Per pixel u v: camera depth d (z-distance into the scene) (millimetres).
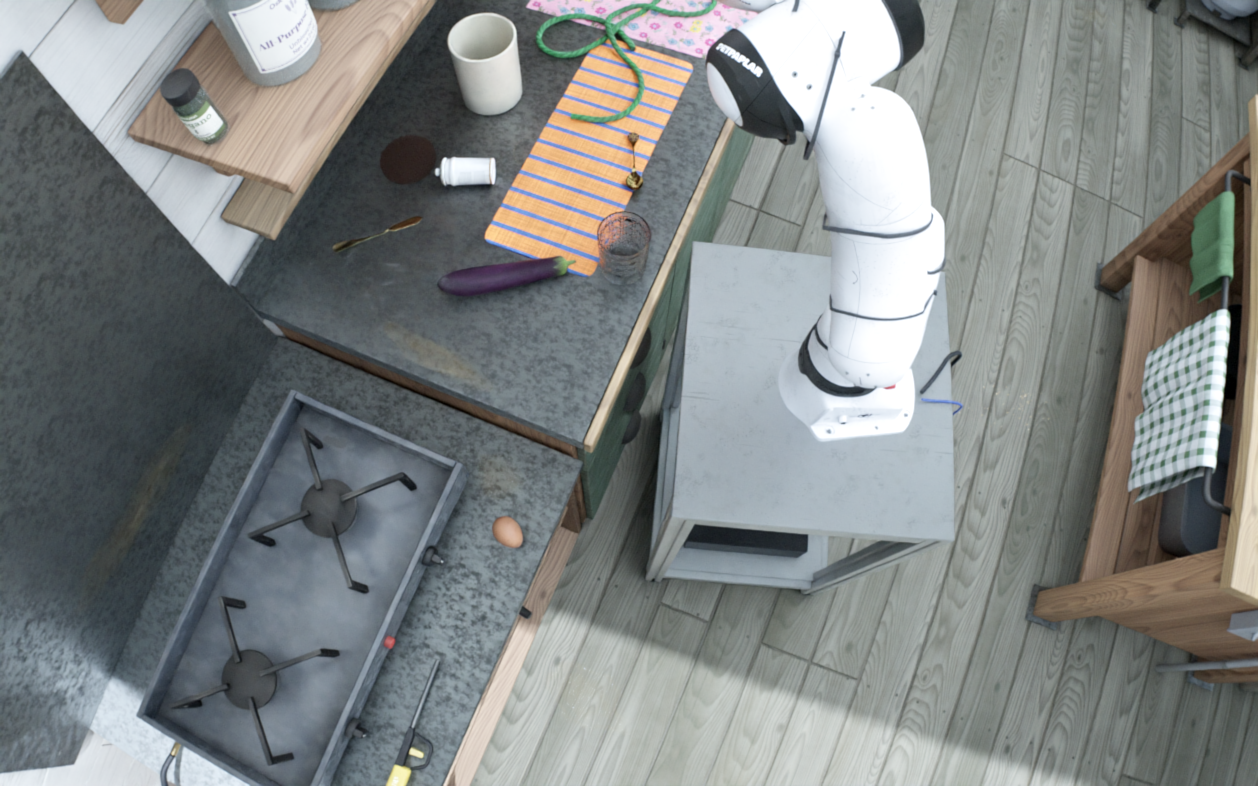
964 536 2075
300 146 847
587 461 1434
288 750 1151
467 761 1798
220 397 1290
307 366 1388
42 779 1098
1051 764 1883
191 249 1072
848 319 862
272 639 1203
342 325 1281
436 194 1356
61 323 874
